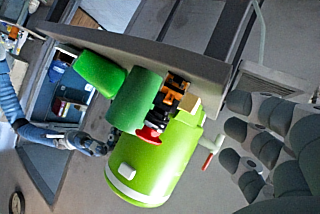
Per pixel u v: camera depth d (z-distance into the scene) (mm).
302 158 51
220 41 143
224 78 129
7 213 1422
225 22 142
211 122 682
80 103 3219
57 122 3106
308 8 552
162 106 175
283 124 81
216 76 132
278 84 246
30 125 747
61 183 1063
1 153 1670
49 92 2683
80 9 2016
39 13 1712
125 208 808
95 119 984
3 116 1574
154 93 236
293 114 77
